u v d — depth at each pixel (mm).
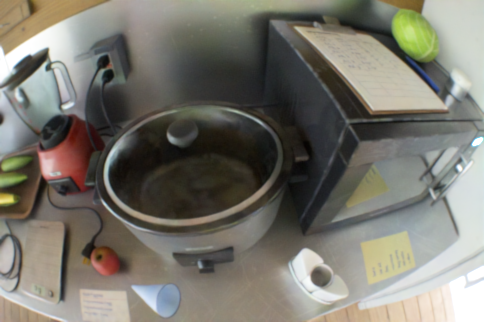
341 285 319
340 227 466
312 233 436
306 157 349
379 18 489
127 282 382
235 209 294
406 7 456
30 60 269
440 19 364
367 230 457
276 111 529
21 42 337
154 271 403
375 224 464
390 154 256
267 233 462
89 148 482
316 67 315
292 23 439
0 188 477
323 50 348
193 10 447
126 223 278
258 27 510
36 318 796
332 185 302
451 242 403
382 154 252
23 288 291
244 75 623
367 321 983
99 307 335
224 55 563
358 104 264
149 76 566
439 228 436
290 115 438
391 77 314
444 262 470
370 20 497
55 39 380
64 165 423
